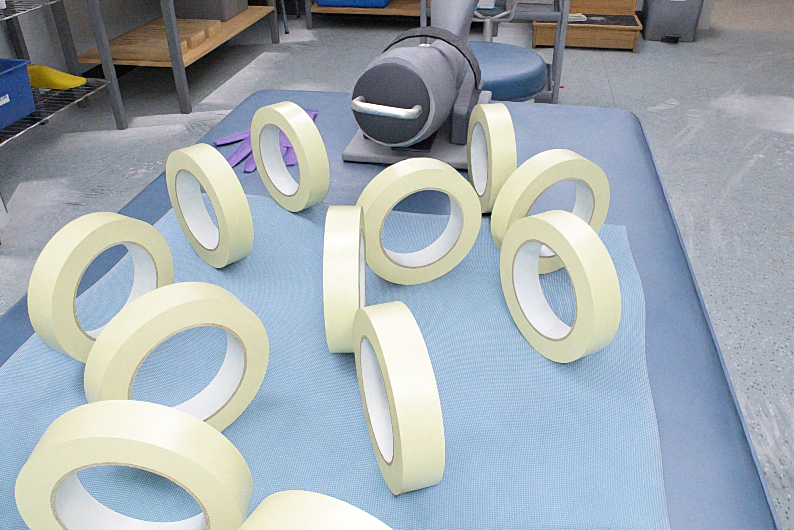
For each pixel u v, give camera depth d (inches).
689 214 89.31
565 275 25.14
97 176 100.12
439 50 35.79
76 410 13.28
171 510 16.47
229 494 13.21
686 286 24.78
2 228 80.19
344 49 158.90
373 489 16.97
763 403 59.65
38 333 19.19
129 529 14.99
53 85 107.14
